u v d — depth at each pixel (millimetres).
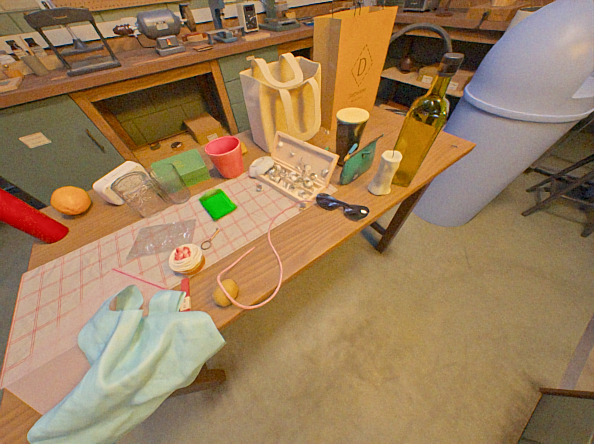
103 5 1267
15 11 1126
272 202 542
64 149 1195
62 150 1193
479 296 1061
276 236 472
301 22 1785
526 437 723
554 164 1677
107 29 1329
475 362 889
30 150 1118
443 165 597
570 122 777
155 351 305
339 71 623
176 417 836
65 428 262
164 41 1225
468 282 1110
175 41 1253
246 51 1424
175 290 403
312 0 1921
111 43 1383
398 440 757
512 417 776
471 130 937
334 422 798
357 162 530
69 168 1263
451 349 924
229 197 565
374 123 784
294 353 952
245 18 1507
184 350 331
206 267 430
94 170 1344
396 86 2436
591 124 1514
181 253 399
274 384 884
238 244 463
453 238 1291
